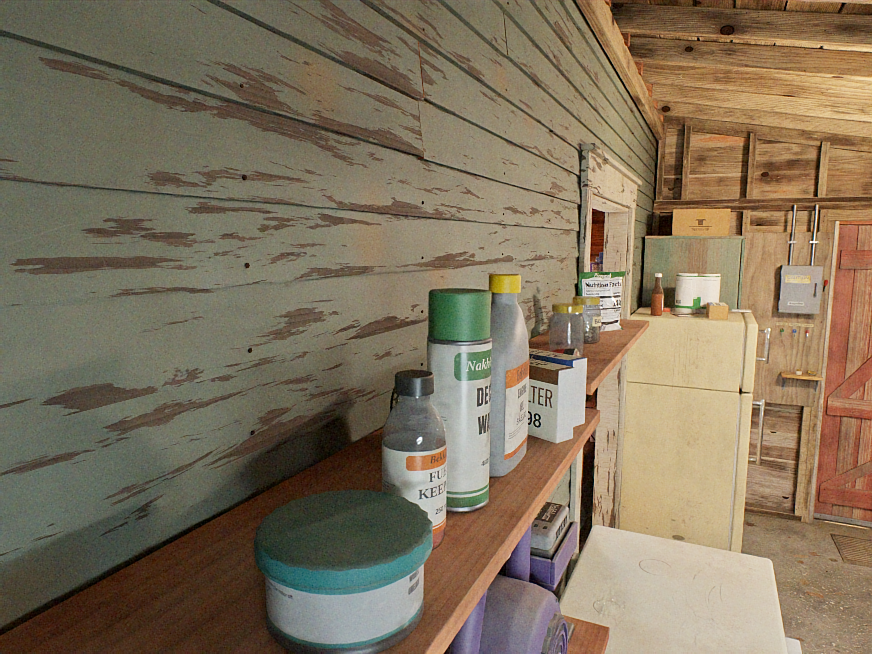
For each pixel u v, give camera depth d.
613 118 2.583
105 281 0.475
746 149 4.045
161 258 0.524
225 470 0.618
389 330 0.894
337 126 0.744
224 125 0.588
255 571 0.493
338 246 0.769
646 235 3.988
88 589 0.466
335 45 0.733
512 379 0.682
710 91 3.261
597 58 2.199
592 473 4.259
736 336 3.064
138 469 0.515
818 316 3.885
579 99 1.984
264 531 0.423
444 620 0.431
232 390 0.619
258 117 0.633
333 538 0.413
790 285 3.845
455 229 1.116
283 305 0.682
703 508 3.223
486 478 0.615
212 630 0.418
